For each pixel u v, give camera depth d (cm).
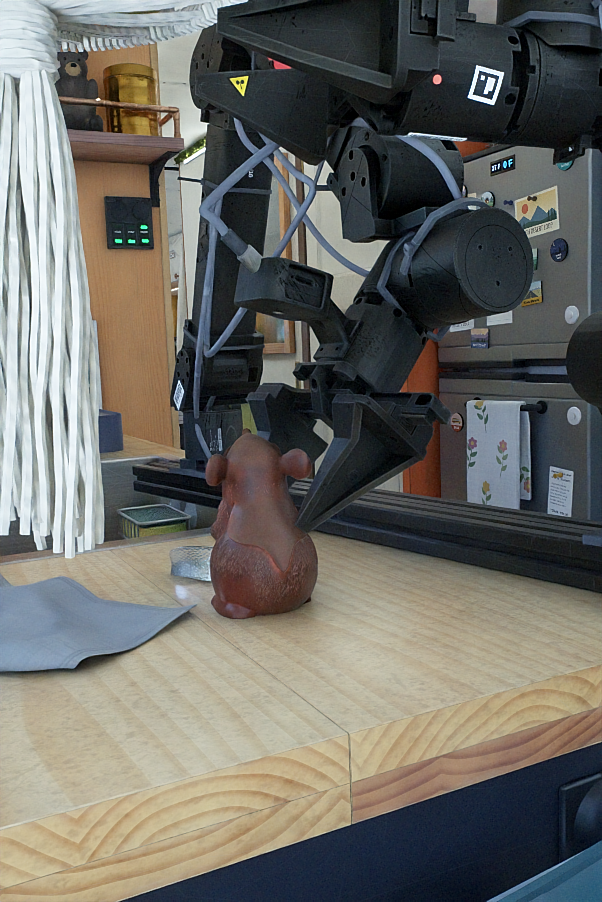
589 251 181.8
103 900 29.8
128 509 120.4
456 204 50.0
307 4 36.7
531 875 41.3
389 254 54.1
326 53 37.3
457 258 47.8
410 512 62.4
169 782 30.5
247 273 50.2
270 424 55.3
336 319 51.7
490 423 207.4
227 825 31.7
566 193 185.9
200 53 71.6
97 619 49.3
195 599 53.0
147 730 34.8
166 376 201.1
